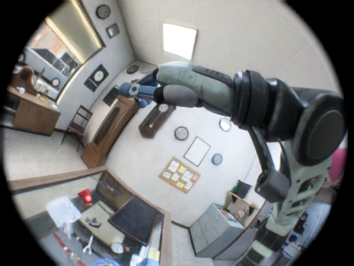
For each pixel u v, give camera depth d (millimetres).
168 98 80
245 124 66
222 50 801
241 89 55
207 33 670
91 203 203
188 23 625
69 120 1217
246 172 1601
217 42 728
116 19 597
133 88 84
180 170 1569
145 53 1608
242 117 65
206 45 863
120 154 1578
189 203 1485
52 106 598
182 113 1733
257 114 52
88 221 126
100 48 960
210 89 67
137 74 1857
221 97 67
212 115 1753
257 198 959
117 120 1414
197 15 464
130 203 394
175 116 1720
